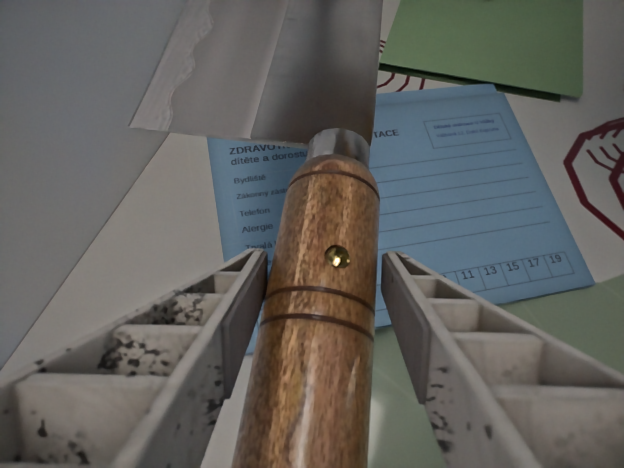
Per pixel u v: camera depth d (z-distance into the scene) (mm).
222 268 94
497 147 429
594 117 491
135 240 425
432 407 63
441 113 439
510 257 380
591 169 454
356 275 99
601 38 560
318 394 82
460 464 51
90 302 393
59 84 337
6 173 316
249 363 361
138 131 443
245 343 81
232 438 332
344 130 126
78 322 383
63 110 348
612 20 578
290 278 97
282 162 395
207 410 58
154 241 424
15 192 328
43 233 365
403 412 338
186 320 77
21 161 325
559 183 446
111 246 422
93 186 405
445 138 426
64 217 382
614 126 483
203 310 76
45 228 365
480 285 366
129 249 420
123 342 62
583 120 489
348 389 85
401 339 83
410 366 75
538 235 392
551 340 60
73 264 409
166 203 446
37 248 363
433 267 368
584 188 442
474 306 75
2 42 286
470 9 580
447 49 540
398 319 87
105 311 388
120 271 408
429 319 67
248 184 382
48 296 391
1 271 336
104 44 368
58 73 334
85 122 373
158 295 394
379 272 361
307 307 92
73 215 391
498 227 391
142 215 440
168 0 430
